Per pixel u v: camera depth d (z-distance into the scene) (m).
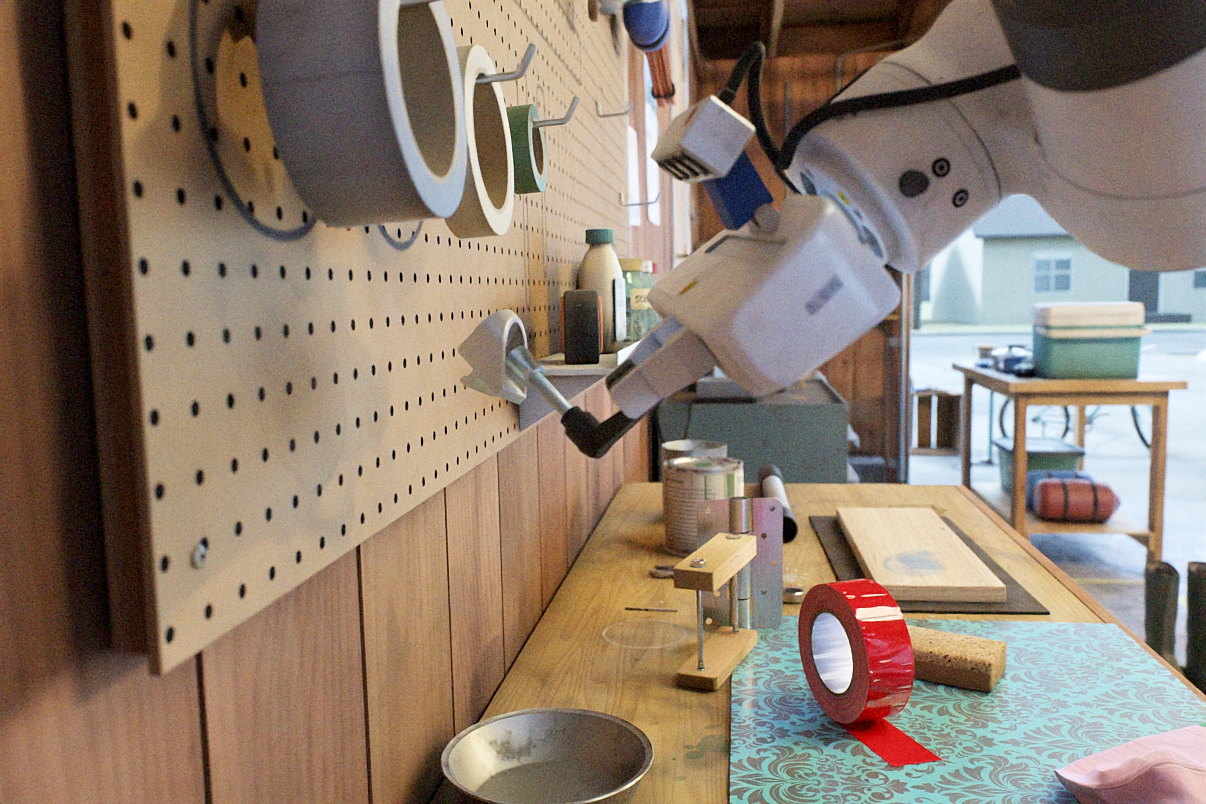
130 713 0.362
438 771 0.729
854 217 0.449
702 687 0.881
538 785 0.714
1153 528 4.178
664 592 1.176
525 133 0.679
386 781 0.622
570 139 1.165
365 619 0.589
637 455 2.165
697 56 5.061
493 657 0.894
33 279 0.314
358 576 0.583
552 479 1.182
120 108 0.317
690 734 0.797
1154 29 0.307
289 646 0.491
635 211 2.126
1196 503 5.572
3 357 0.301
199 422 0.361
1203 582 2.982
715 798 0.696
